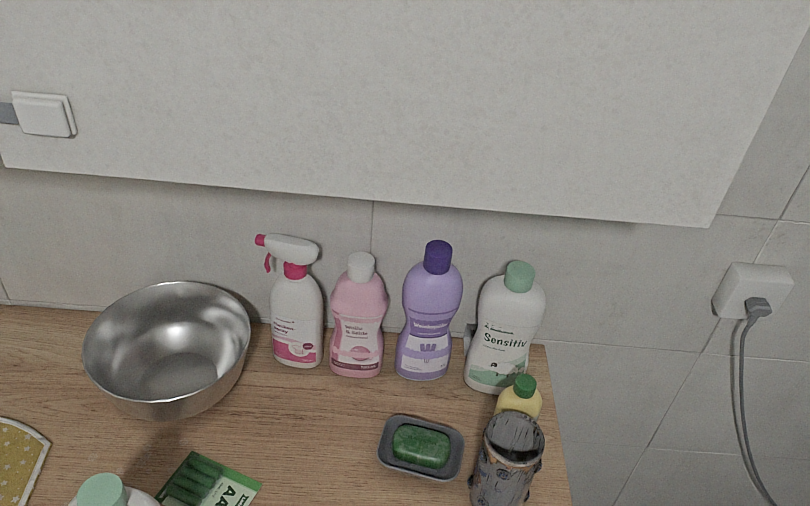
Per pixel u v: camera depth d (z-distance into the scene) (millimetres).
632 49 478
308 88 502
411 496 933
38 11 467
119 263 1063
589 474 1459
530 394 890
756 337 1154
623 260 1042
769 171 928
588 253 1033
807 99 854
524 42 476
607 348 1181
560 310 1119
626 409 1299
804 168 924
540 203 570
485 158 541
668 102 506
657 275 1062
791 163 919
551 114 514
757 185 944
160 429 975
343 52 483
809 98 853
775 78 492
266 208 984
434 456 939
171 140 535
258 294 1105
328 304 1119
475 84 498
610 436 1360
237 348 1045
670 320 1131
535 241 1019
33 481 893
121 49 485
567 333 1158
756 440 1359
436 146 534
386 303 987
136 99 511
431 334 1016
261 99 509
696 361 1202
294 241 928
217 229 1013
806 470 1429
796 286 1072
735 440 1360
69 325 1102
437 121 519
